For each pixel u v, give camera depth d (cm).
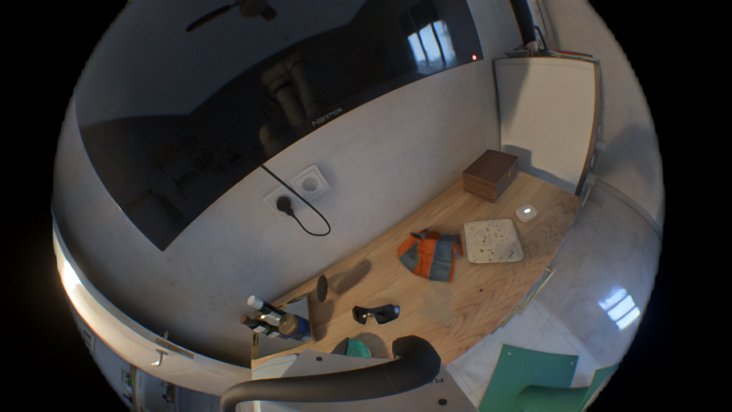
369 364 11.9
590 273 49.4
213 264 42.6
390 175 51.8
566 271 63.2
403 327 34.3
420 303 37.0
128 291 29.9
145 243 30.0
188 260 38.5
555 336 44.6
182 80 11.4
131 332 18.7
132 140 10.7
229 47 12.1
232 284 48.3
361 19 15.3
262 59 14.3
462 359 66.6
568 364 27.0
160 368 30.2
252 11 10.8
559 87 27.1
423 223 55.3
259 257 47.8
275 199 41.1
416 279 42.2
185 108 13.1
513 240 34.9
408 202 59.8
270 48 14.0
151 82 9.2
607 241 48.3
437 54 20.6
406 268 46.0
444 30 18.7
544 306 60.4
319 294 44.1
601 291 36.5
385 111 41.9
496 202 46.8
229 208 38.2
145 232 15.7
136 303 33.0
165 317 41.9
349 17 14.8
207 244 39.4
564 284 59.5
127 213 13.2
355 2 13.8
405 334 32.8
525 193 42.9
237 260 45.3
